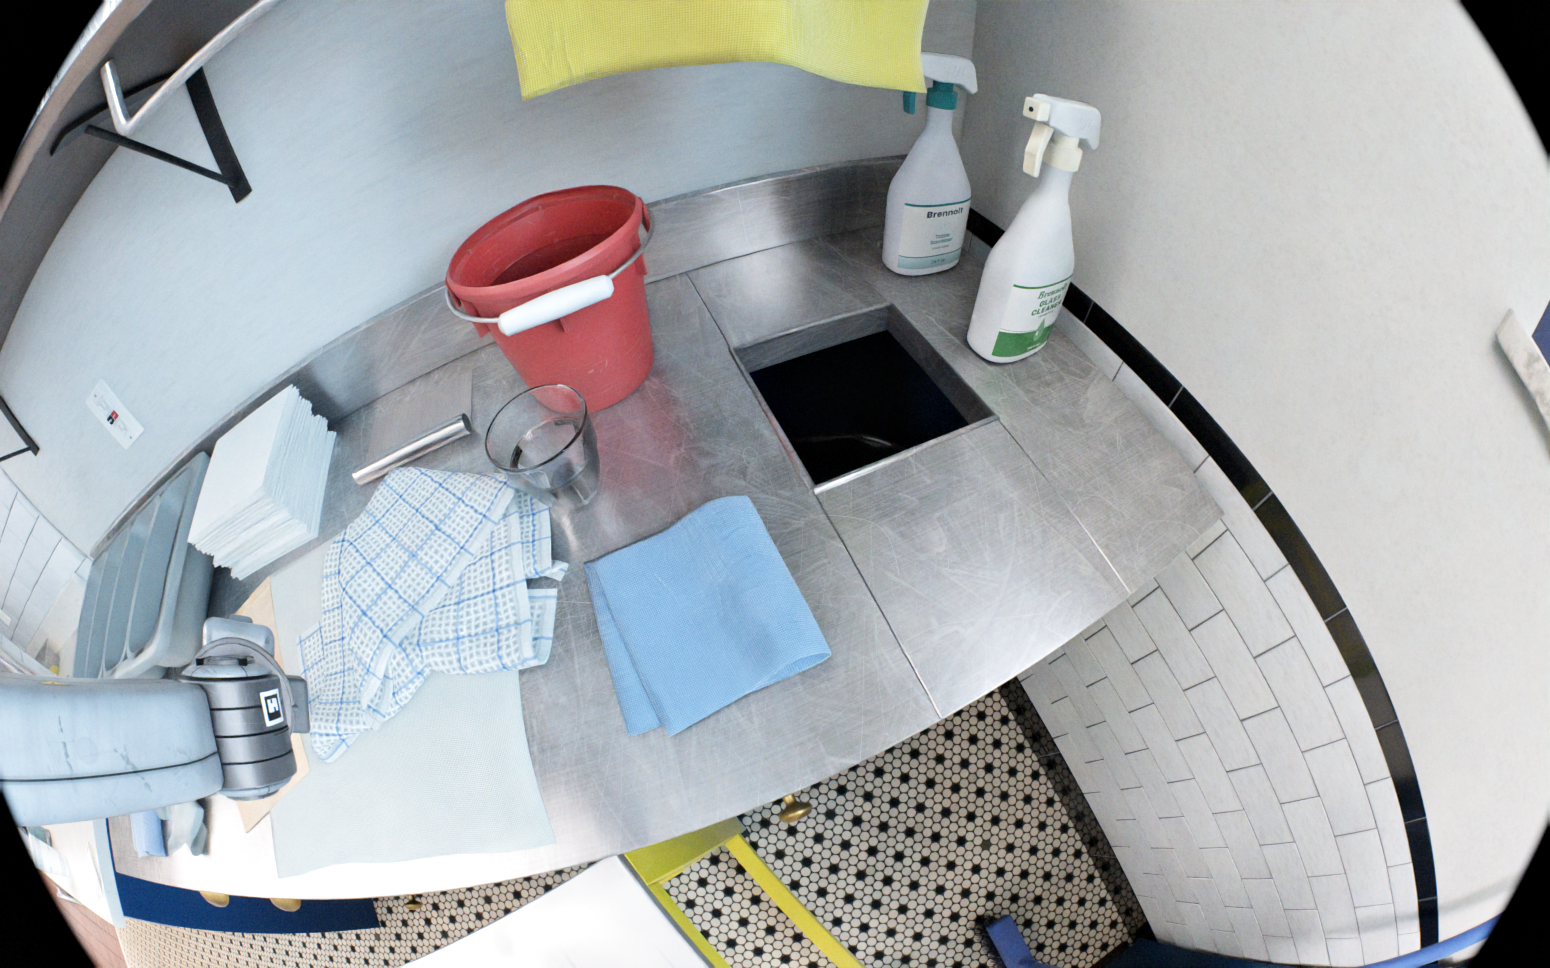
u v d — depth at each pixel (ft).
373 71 0.842
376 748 0.942
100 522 0.951
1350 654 0.901
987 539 1.234
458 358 1.764
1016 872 2.873
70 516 0.734
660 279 1.939
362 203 1.158
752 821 3.268
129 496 1.071
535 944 0.872
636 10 0.577
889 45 0.799
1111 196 1.390
